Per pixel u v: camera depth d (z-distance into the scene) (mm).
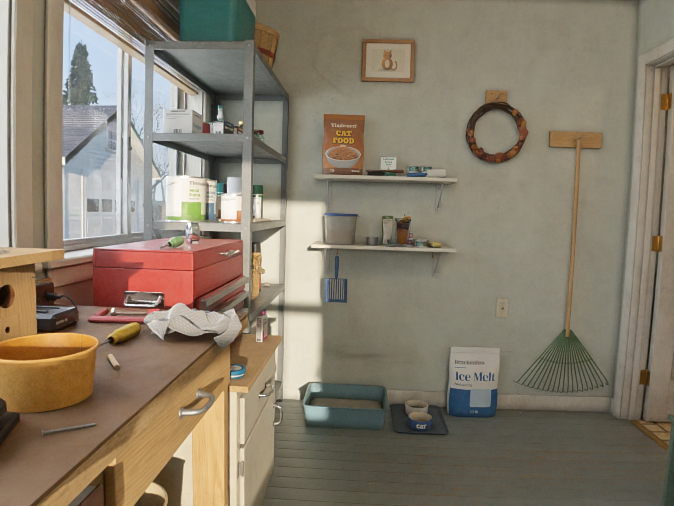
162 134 1916
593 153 2740
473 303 2841
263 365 1562
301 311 2892
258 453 1612
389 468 2163
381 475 2103
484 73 2734
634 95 2702
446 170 2787
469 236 2811
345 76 2772
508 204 2786
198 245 1548
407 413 2746
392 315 2869
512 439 2472
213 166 2826
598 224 2770
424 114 2768
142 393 717
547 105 2731
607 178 2747
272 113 2808
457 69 2739
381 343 2885
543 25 2697
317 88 2784
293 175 2830
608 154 2736
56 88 1336
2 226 1191
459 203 2799
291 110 2801
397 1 2724
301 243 2860
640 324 2675
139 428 663
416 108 2767
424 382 2892
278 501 1886
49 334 747
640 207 2635
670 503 1675
